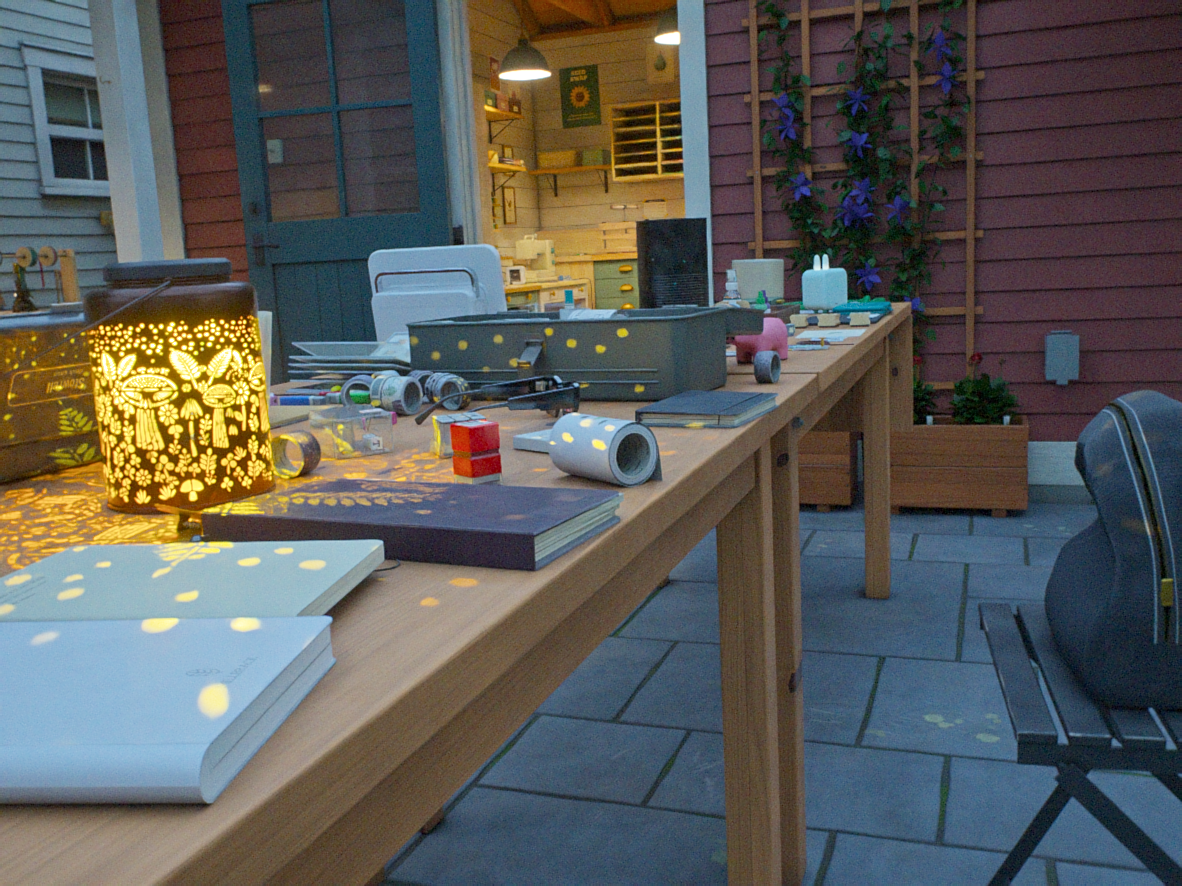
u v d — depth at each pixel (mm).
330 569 522
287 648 414
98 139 6813
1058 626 1131
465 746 592
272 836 340
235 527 642
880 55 3644
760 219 3868
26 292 4082
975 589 2855
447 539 581
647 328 1161
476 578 557
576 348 1199
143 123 4185
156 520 729
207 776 334
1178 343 3519
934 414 3818
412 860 1700
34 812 334
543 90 8125
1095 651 1042
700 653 2504
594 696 2293
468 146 4292
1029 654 1369
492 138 7479
